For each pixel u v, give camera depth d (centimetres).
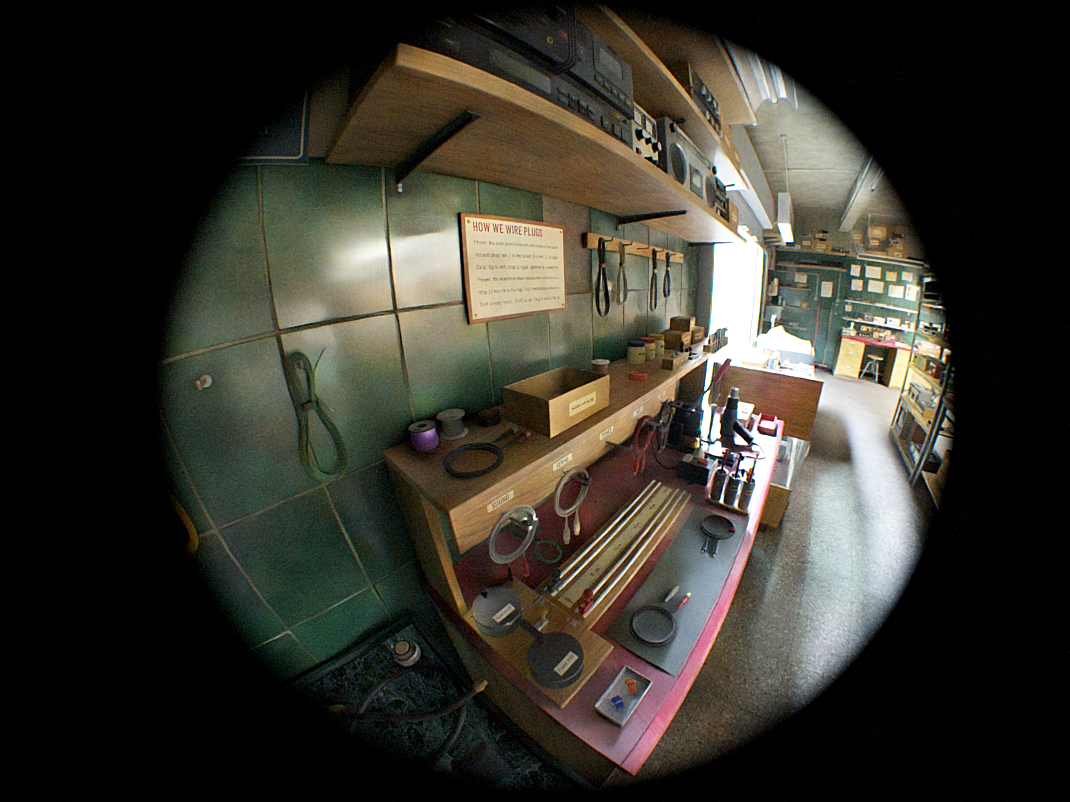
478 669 68.1
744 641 112.2
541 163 49.5
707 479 97.5
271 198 31.9
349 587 52.7
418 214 50.0
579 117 38.1
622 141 47.5
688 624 54.5
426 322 56.8
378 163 40.4
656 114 70.9
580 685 43.9
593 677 46.3
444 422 58.4
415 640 57.8
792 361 220.3
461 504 40.7
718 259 969.0
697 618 55.5
